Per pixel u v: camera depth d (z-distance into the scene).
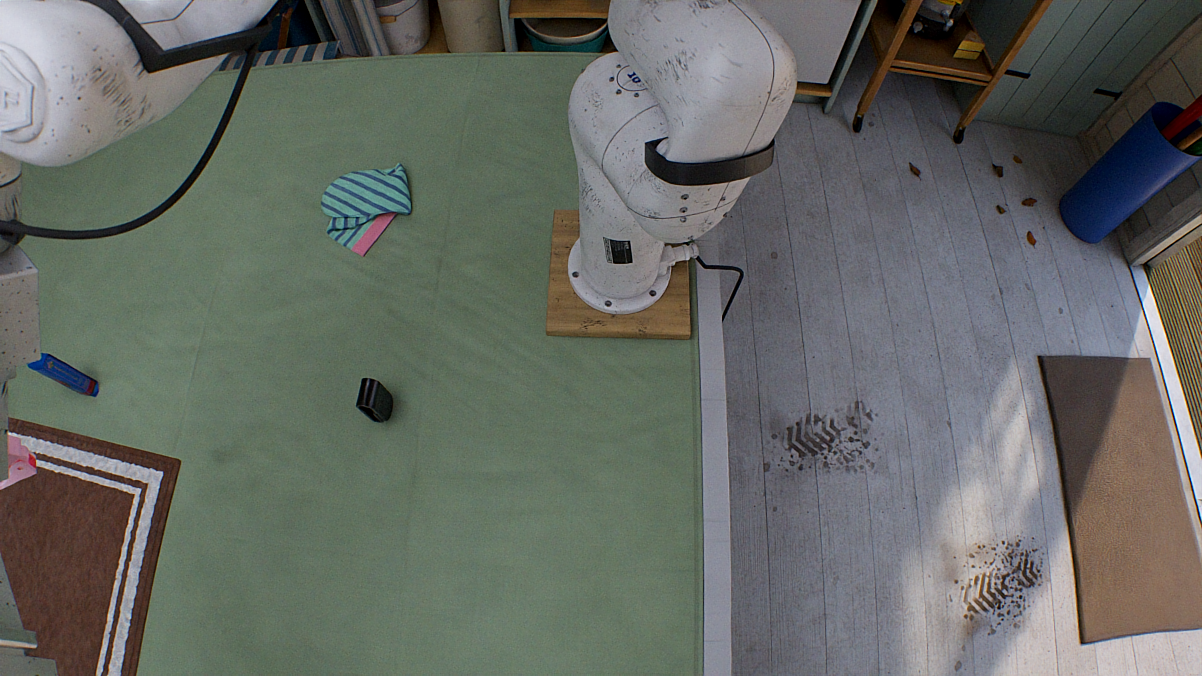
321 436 0.704
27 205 0.840
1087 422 1.488
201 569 0.637
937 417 1.503
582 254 0.709
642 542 0.665
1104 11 1.382
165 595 0.622
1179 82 1.474
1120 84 1.615
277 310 0.765
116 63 0.223
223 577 0.635
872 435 1.485
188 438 0.697
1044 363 1.555
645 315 0.748
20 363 0.290
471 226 0.814
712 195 0.455
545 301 0.773
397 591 0.639
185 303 0.768
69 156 0.221
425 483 0.686
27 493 0.654
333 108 0.898
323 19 1.566
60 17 0.199
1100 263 1.700
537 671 0.611
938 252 1.692
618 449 0.704
